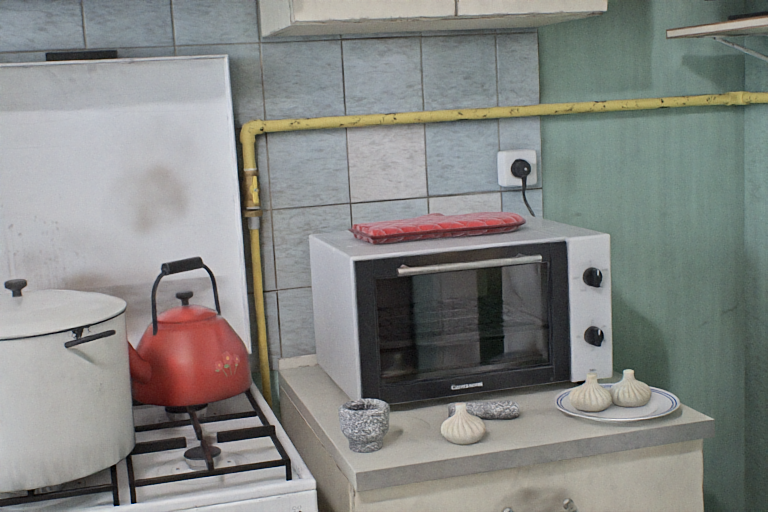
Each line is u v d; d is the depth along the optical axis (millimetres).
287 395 1912
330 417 1673
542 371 1717
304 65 1923
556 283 1702
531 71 2045
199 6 1859
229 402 1840
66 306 1370
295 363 1989
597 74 2095
